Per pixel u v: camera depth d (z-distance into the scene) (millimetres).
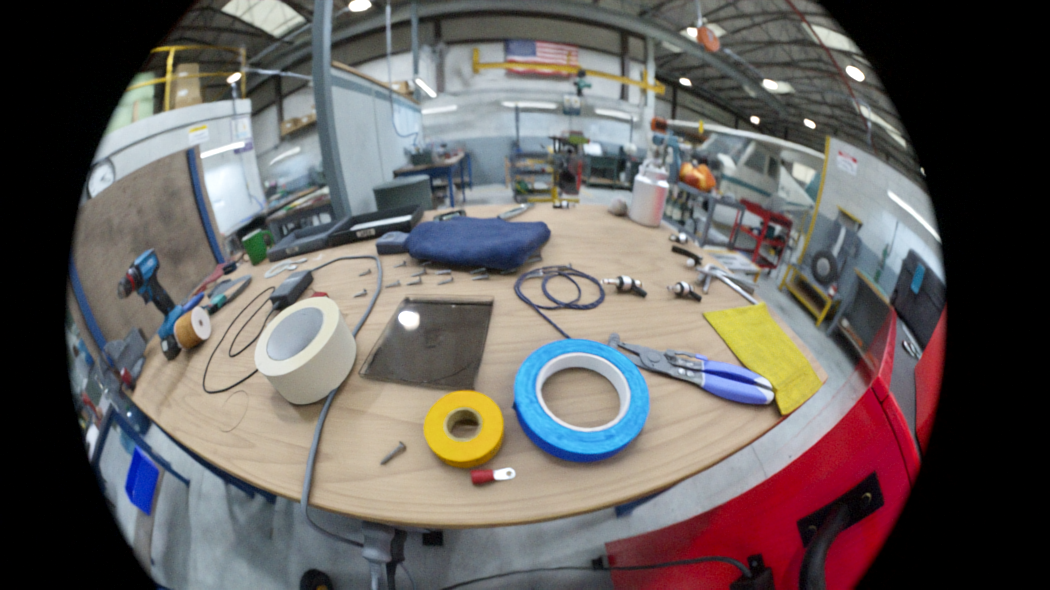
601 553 636
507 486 158
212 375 212
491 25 3372
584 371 241
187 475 485
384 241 466
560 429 175
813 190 2986
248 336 286
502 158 5529
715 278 386
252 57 1923
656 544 321
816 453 87
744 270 1361
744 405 182
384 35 3124
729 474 753
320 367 197
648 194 548
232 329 301
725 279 371
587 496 148
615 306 322
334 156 1258
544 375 224
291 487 134
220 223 1737
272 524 570
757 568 88
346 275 420
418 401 218
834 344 1182
